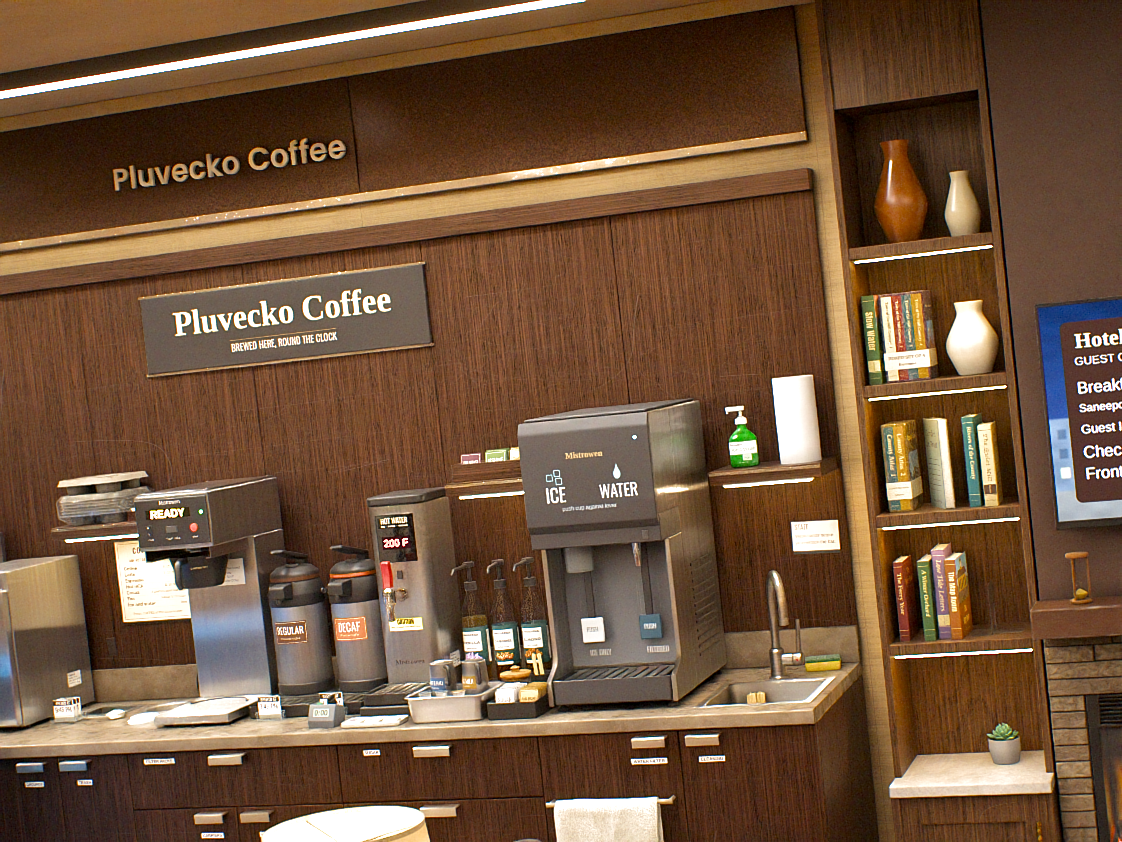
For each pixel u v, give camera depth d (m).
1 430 6.356
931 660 5.487
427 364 5.884
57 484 6.305
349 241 5.902
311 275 5.981
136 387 6.193
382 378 5.932
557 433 5.158
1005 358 5.105
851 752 5.307
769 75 5.507
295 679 5.762
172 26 5.040
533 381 5.784
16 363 6.322
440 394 5.877
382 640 5.724
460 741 5.237
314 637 5.770
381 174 5.888
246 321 6.039
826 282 5.519
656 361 5.665
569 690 5.218
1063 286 5.047
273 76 5.966
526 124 5.737
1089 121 5.000
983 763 5.330
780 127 5.507
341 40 5.223
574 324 5.733
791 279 5.527
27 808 5.669
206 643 5.904
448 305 5.850
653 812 5.023
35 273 6.243
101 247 6.222
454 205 5.846
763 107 5.518
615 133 5.656
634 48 5.621
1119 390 4.945
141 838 5.559
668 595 5.308
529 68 5.722
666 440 5.235
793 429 5.386
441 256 5.846
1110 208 4.998
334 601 5.714
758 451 5.590
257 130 6.003
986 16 5.060
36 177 6.252
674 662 5.320
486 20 5.460
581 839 5.089
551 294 5.749
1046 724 5.136
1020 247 5.074
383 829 3.100
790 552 5.581
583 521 5.152
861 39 5.168
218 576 5.723
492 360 5.819
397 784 5.303
